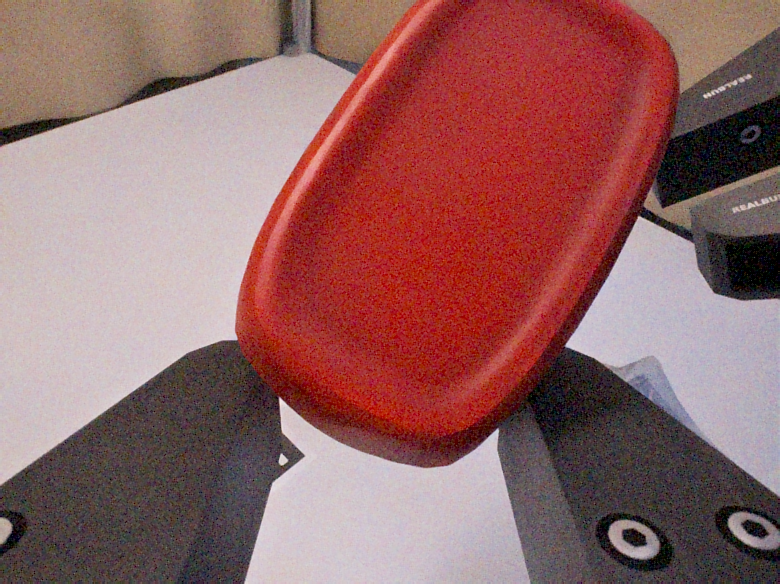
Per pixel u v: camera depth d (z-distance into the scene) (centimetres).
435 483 39.9
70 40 62.0
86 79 65.4
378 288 7.8
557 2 8.7
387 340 7.7
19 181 57.9
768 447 45.2
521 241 8.0
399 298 7.8
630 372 44.5
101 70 66.3
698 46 56.1
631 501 7.2
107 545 6.5
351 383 7.4
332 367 7.5
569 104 8.4
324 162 8.0
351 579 34.9
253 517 9.4
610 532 6.7
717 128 16.2
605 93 8.5
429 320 7.7
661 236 63.6
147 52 72.8
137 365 44.0
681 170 17.1
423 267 7.9
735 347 52.6
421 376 7.6
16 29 59.2
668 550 6.5
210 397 9.2
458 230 8.0
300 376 7.5
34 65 62.1
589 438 8.3
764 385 49.7
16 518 6.8
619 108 8.5
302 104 75.5
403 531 37.3
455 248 7.9
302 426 41.9
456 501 39.2
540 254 8.0
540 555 8.4
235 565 8.4
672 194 17.8
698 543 6.6
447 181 8.1
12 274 49.1
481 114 8.3
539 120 8.4
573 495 7.3
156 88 115.4
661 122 8.4
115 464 7.7
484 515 38.7
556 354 7.9
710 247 14.2
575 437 8.4
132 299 48.6
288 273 7.7
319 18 84.3
